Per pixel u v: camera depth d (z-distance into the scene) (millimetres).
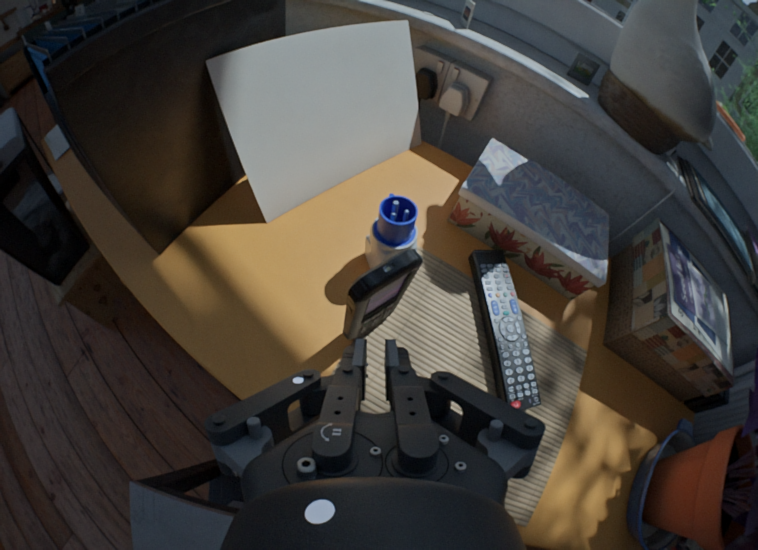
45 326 677
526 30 415
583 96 345
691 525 114
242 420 92
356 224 383
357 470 75
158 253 311
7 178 270
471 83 428
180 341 273
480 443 94
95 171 187
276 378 276
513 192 360
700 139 239
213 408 739
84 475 481
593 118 346
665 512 165
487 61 410
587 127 384
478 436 97
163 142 239
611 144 374
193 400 736
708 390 250
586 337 354
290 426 117
